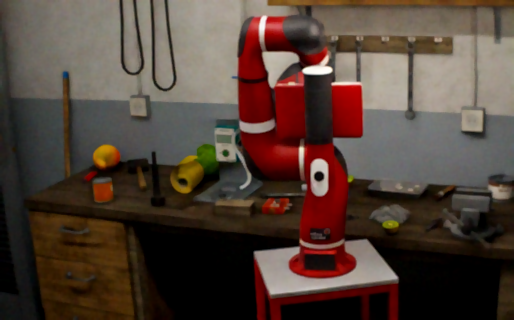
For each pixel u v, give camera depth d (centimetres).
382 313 329.7
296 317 347.6
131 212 290.2
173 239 331.5
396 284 220.3
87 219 301.0
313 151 219.2
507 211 268.6
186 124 342.2
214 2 320.3
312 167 220.4
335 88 218.4
